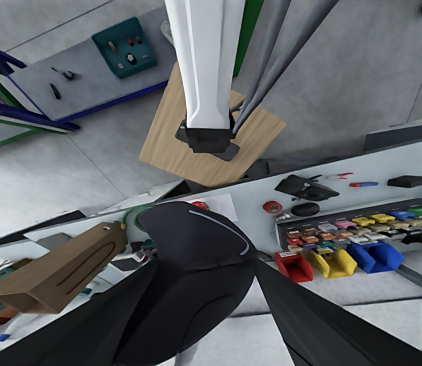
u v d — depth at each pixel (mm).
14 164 1114
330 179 294
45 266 208
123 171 1162
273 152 1087
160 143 287
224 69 75
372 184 287
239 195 315
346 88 860
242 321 375
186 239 72
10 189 1249
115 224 323
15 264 417
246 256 66
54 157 1086
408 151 261
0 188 1241
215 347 337
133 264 434
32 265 208
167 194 615
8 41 726
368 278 416
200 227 81
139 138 1013
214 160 310
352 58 782
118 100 760
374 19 700
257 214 350
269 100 891
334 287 416
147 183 1233
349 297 383
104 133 990
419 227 387
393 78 836
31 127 793
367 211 304
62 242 386
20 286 176
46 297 195
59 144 1030
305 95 878
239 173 330
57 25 697
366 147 936
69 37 721
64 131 925
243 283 53
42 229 376
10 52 750
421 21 706
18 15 677
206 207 266
